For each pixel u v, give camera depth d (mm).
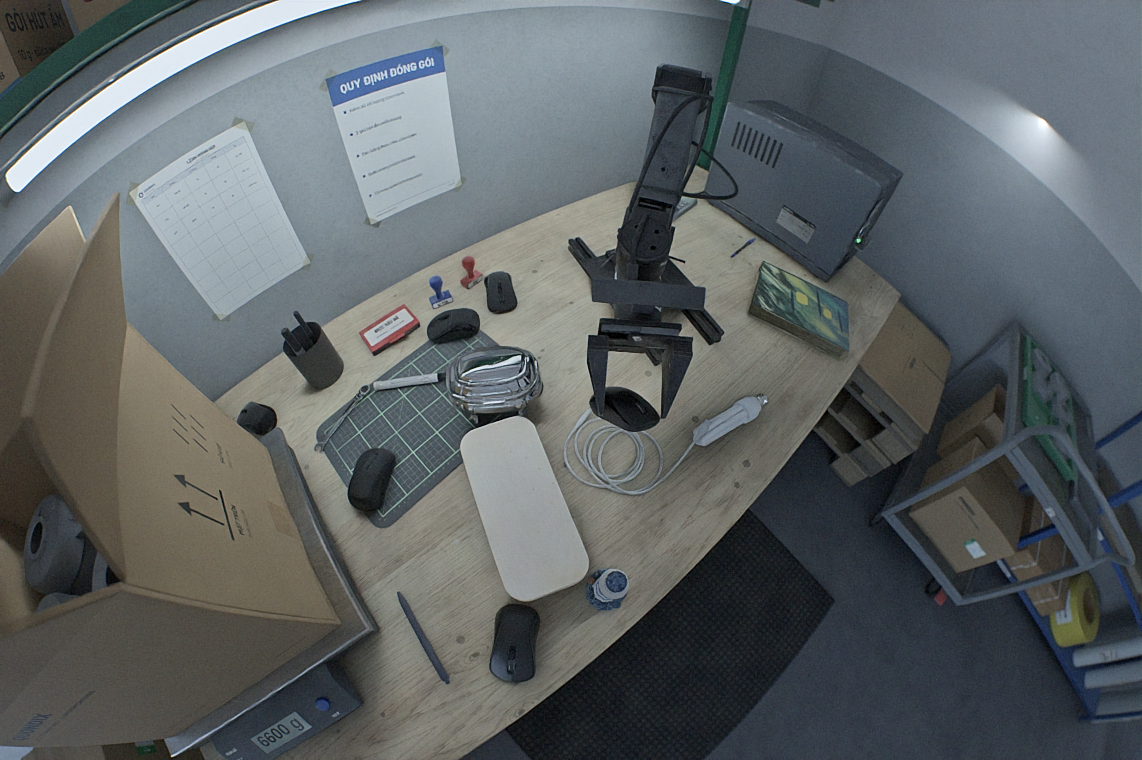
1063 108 413
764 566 1305
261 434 569
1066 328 806
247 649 267
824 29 929
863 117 1146
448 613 472
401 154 589
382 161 574
